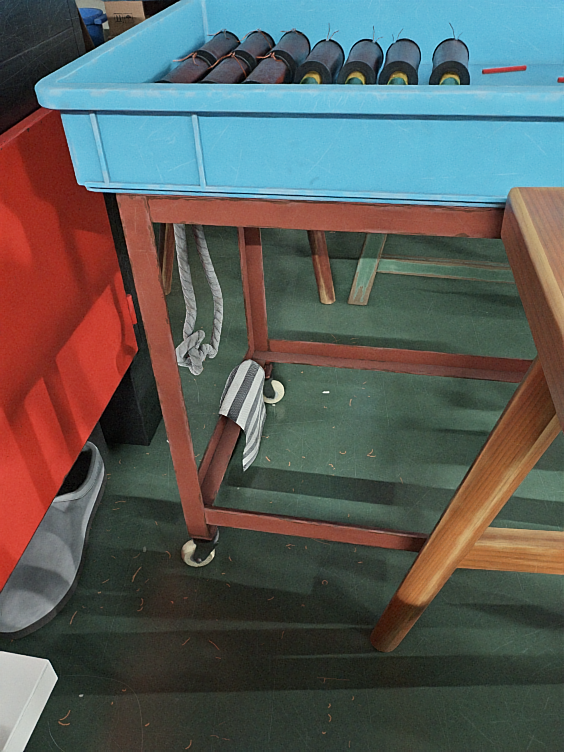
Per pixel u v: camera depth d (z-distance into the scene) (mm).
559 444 936
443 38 694
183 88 426
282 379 1081
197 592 774
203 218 503
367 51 626
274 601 760
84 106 443
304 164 450
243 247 877
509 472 429
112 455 961
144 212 510
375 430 976
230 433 851
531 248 324
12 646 731
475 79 653
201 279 1352
